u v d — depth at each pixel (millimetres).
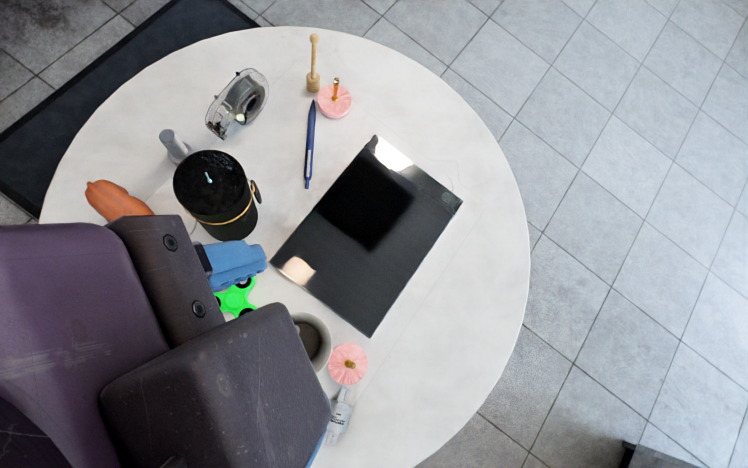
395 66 609
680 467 1079
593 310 1400
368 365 498
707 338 1464
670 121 1680
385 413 489
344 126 568
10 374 54
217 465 59
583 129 1579
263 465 62
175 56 544
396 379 501
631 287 1452
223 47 561
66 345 61
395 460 478
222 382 61
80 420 59
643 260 1490
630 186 1559
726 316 1503
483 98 1520
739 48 1869
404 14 1541
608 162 1565
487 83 1540
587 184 1521
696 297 1497
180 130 521
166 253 92
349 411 458
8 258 59
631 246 1494
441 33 1554
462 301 542
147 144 509
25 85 1204
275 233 514
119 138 503
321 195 538
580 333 1370
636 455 1211
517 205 593
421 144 586
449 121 604
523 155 1494
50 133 1181
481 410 1242
